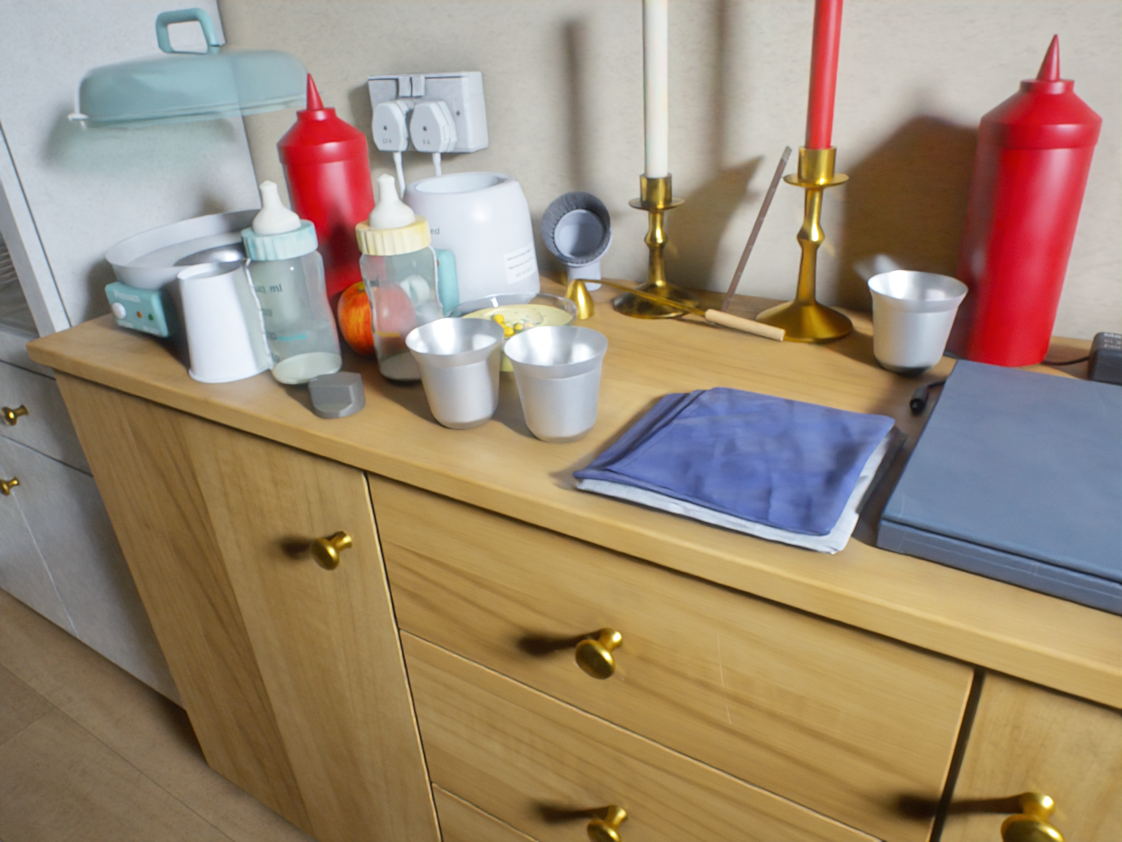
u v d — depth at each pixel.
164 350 0.765
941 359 0.636
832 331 0.685
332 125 0.684
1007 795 0.408
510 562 0.548
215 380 0.682
